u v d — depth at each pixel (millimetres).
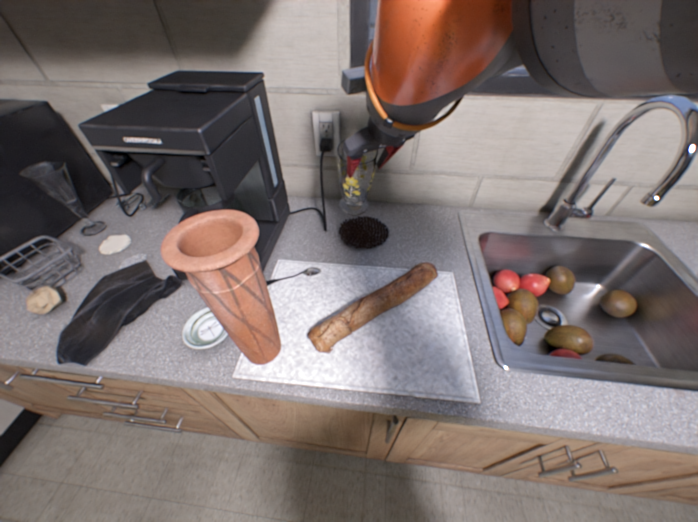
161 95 514
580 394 484
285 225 815
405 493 1089
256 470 1142
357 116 724
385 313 597
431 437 755
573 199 729
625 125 589
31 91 780
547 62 162
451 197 861
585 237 769
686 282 657
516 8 164
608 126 672
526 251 819
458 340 552
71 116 820
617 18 123
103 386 608
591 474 641
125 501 1077
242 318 393
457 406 471
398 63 269
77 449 1196
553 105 654
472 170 792
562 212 753
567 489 1096
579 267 834
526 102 657
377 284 653
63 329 550
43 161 720
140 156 454
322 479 1121
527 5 154
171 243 326
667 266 701
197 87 514
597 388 490
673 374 505
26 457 1177
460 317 589
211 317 585
